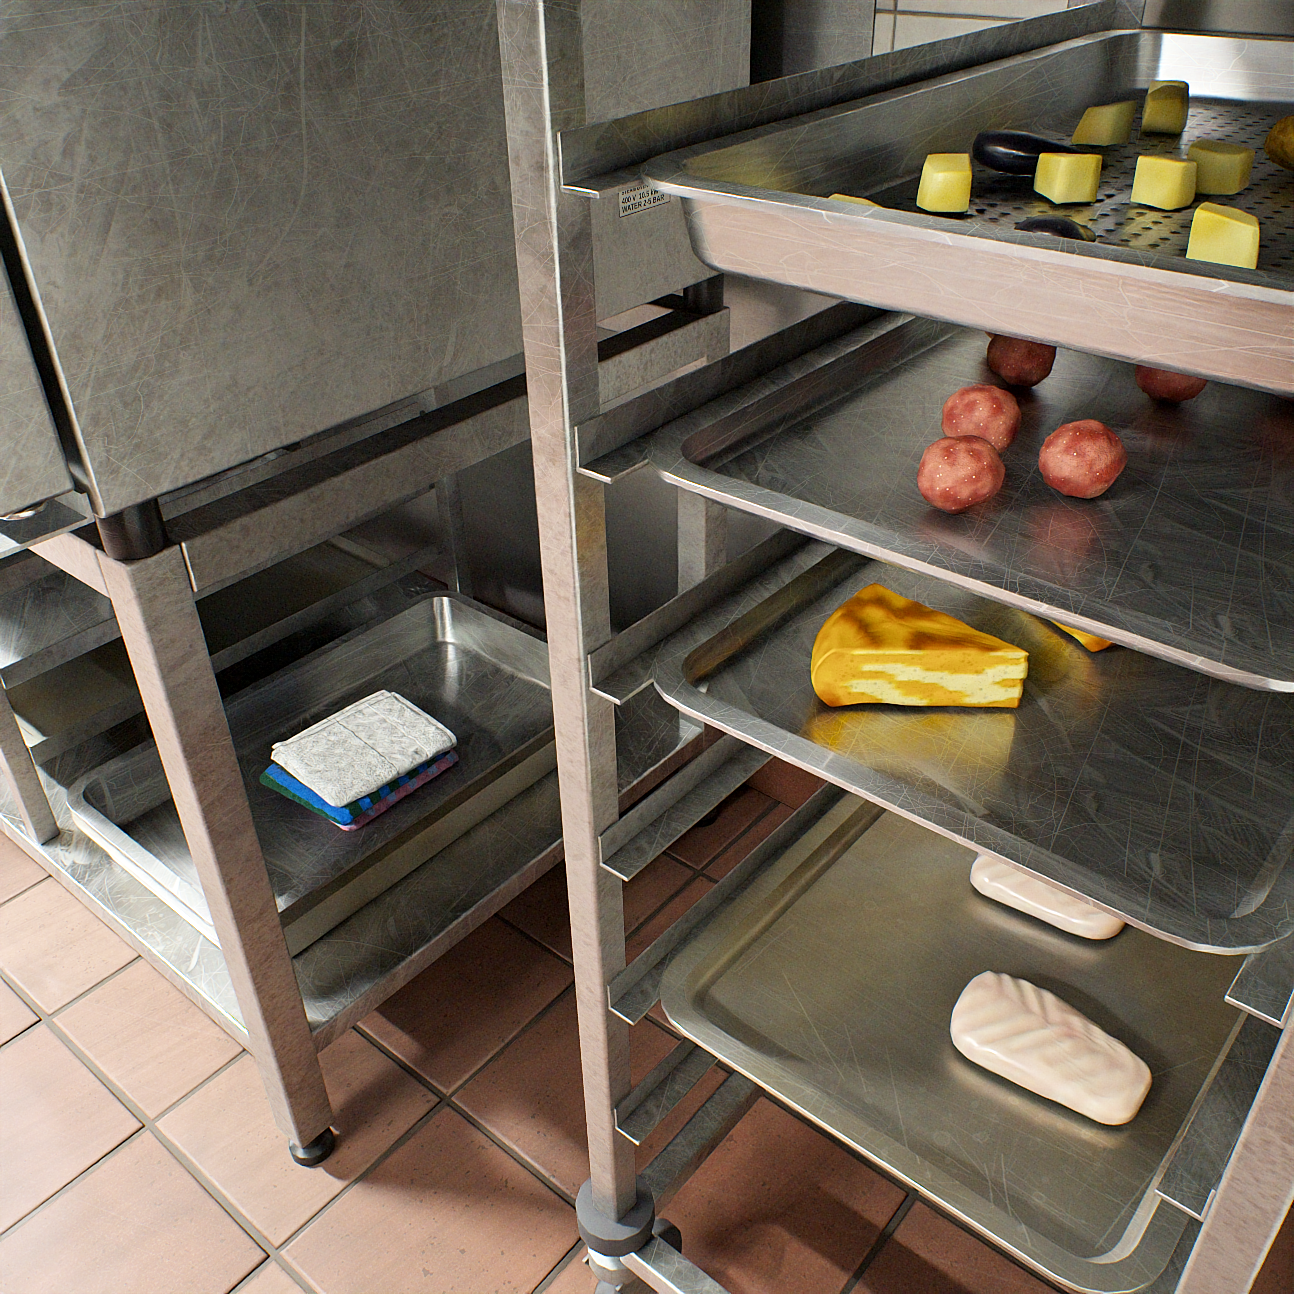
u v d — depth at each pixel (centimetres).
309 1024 108.8
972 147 67.8
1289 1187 46.7
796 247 46.5
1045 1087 71.0
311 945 116.6
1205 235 47.9
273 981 101.3
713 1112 100.4
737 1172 113.3
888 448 60.1
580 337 53.1
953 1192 65.2
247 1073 123.6
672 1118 118.2
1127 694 63.6
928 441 60.7
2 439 67.7
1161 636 42.3
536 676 148.0
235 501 84.9
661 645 65.9
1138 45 79.9
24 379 67.4
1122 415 62.9
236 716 136.3
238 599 158.2
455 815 126.1
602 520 58.9
